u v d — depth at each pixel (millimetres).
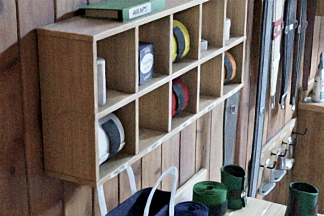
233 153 2690
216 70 2040
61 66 1431
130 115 1598
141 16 1561
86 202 1743
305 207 2124
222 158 2440
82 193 1718
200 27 1838
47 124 1499
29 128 1476
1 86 1369
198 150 2358
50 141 1509
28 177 1505
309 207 2124
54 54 1431
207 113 2375
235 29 2160
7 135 1412
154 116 1777
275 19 2674
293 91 3076
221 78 2041
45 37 1429
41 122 1512
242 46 2166
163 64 1716
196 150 2342
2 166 1415
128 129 1613
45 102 1483
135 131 1605
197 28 1835
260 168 2976
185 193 2262
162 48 1704
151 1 1594
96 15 1532
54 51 1429
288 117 3320
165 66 1715
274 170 3038
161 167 2115
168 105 1745
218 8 1977
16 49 1391
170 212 1782
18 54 1402
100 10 1522
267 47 2628
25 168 1488
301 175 3536
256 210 2254
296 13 2940
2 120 1389
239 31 2156
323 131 3405
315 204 2135
